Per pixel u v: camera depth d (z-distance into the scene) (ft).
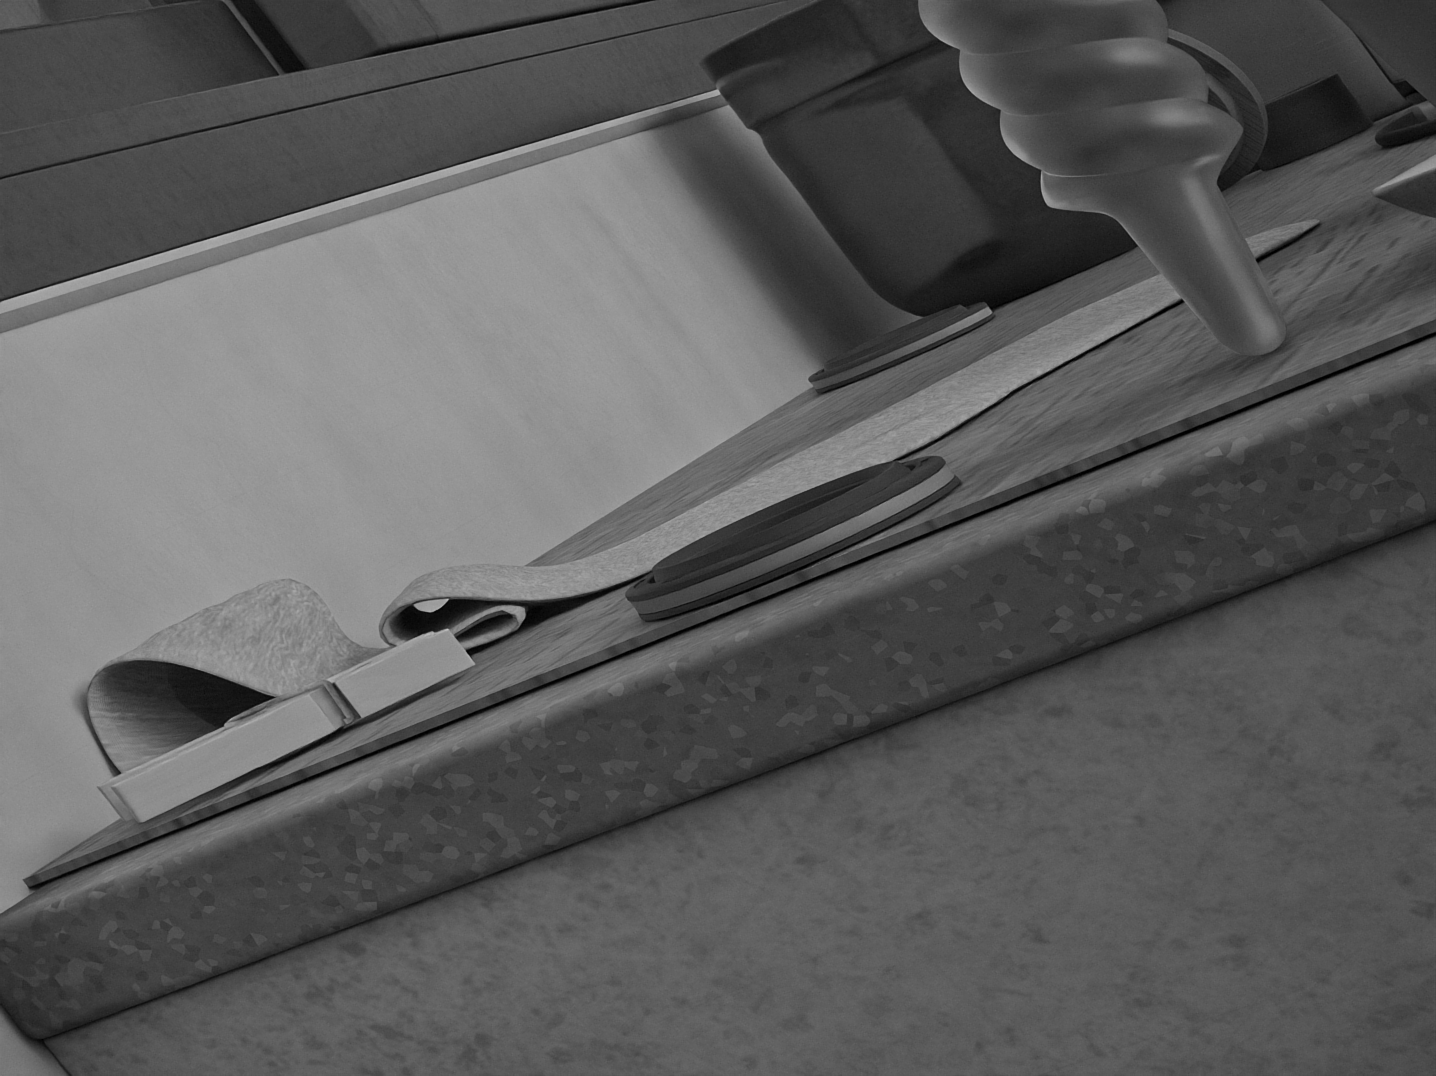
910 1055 1.741
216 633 2.151
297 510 2.467
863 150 3.409
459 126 3.134
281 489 2.465
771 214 3.714
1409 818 1.632
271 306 2.614
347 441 2.592
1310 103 3.801
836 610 1.659
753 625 1.691
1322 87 3.805
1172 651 1.636
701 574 1.783
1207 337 2.083
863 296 3.814
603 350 3.107
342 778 1.817
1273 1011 1.682
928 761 1.686
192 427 2.409
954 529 1.724
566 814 1.731
